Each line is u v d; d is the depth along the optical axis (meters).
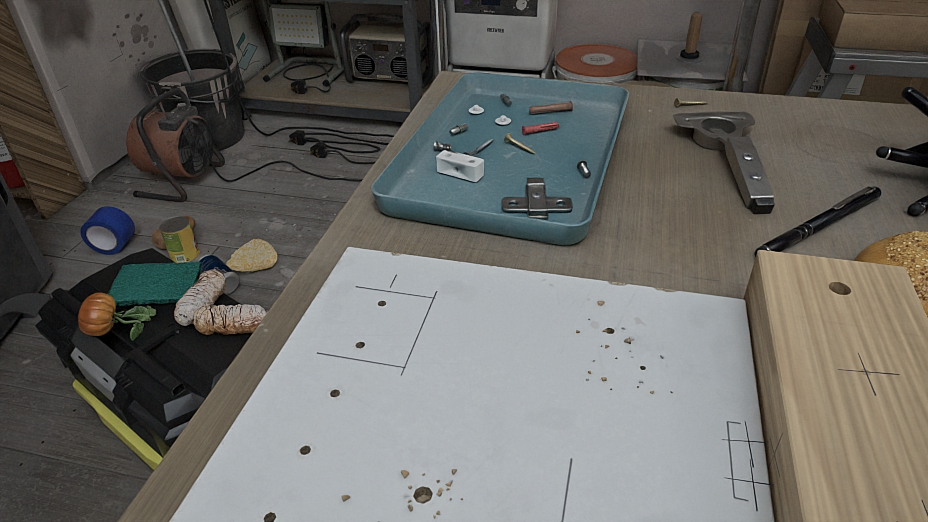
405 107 2.291
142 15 2.199
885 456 0.242
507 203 0.452
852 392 0.266
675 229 0.434
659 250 0.416
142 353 1.106
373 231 0.441
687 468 0.269
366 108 2.530
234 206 1.996
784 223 0.436
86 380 1.287
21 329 1.584
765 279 0.323
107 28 2.061
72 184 2.036
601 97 0.579
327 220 1.927
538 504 0.258
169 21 2.114
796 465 0.240
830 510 0.225
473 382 0.309
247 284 1.699
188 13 2.281
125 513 0.280
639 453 0.276
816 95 2.023
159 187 2.098
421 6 2.490
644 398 0.299
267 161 2.213
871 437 0.248
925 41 1.555
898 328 0.294
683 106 0.582
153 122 1.966
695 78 2.049
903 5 1.577
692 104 0.582
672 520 0.252
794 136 0.533
